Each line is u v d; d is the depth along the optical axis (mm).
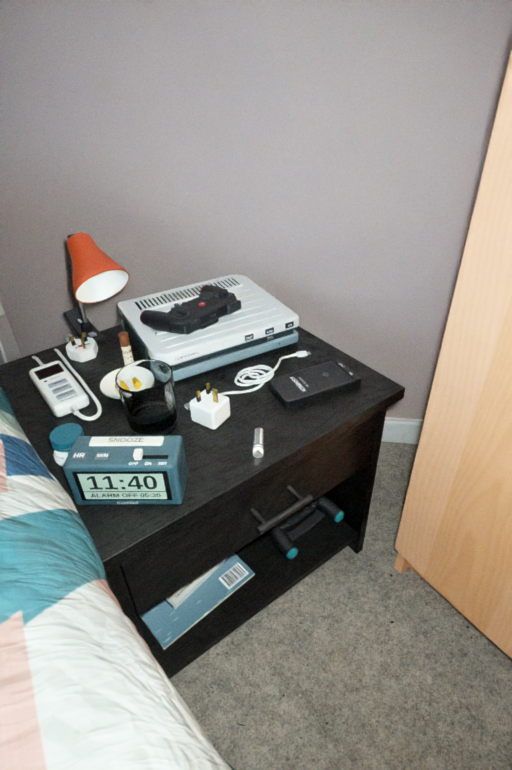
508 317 579
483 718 797
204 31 850
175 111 932
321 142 928
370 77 856
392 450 1305
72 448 586
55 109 960
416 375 1207
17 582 324
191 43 863
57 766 234
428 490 812
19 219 1109
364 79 859
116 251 1123
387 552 1053
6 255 1170
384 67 844
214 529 678
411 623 927
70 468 563
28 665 272
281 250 1066
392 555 1046
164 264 1125
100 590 385
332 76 863
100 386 774
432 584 893
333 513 1013
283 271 1094
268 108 907
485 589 779
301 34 833
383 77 853
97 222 1087
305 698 828
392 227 1003
